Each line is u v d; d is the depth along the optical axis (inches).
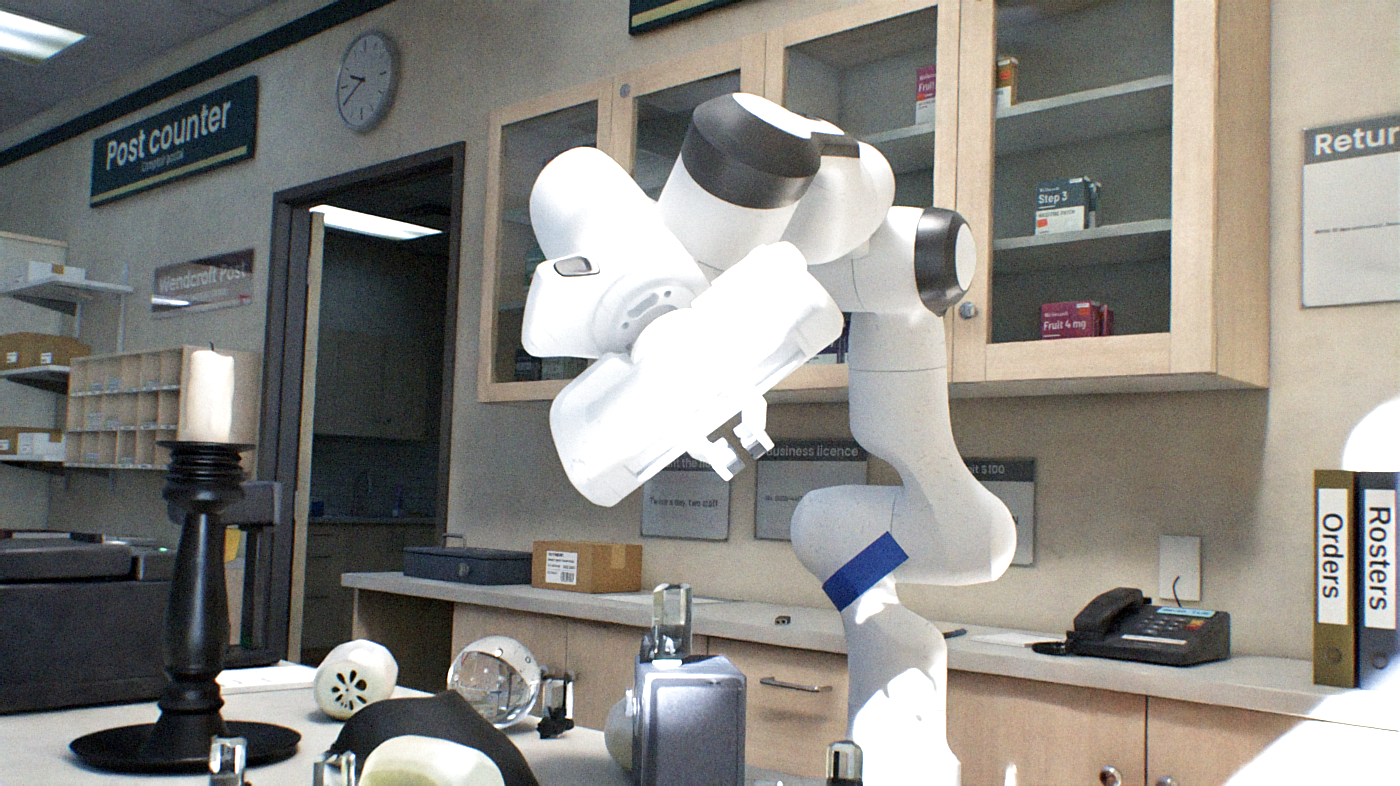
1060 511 90.48
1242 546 81.70
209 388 37.02
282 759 36.48
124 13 183.05
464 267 141.31
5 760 35.10
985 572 53.57
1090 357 78.90
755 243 35.86
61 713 42.32
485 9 142.18
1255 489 81.41
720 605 103.53
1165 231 77.88
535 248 121.97
